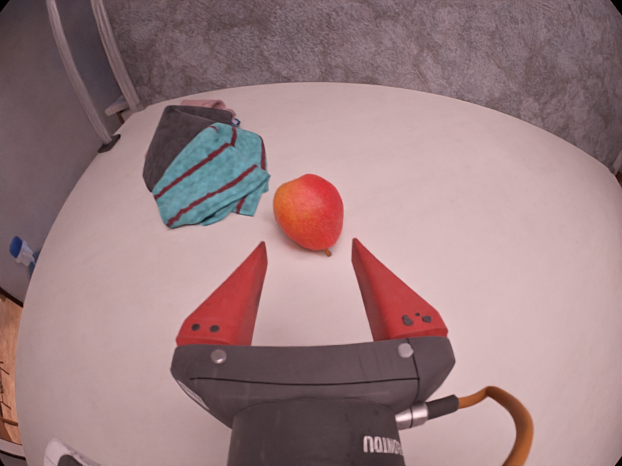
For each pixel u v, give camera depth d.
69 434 0.127
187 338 0.093
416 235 0.281
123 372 0.204
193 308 0.250
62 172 0.772
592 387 0.108
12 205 0.451
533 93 0.368
